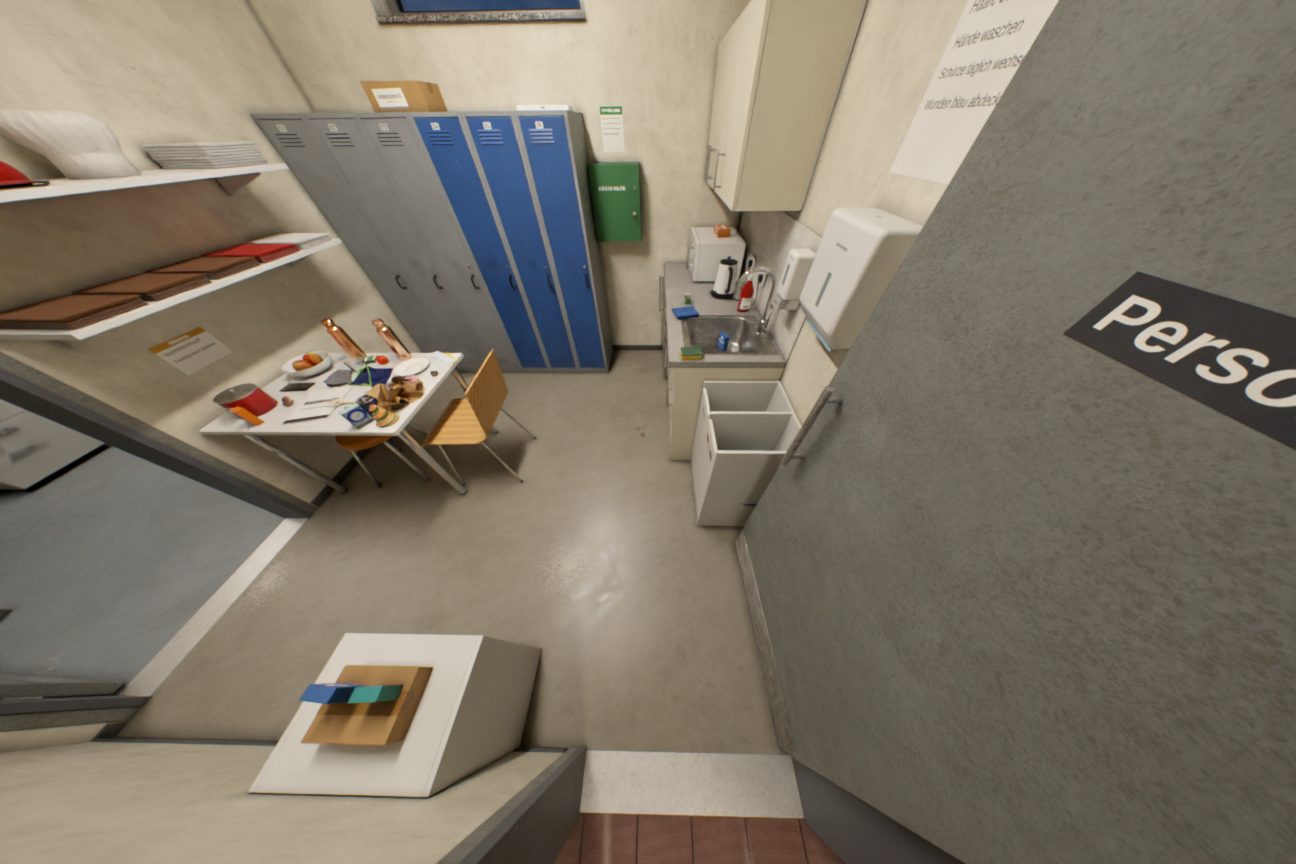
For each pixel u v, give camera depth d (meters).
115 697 1.175
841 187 1.018
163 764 0.877
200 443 1.384
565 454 2.150
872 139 0.872
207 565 1.623
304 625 1.422
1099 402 0.305
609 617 1.435
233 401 1.345
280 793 0.693
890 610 0.581
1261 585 0.226
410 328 2.500
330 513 1.836
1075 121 0.318
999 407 0.393
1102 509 0.305
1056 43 0.331
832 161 1.072
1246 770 0.233
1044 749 0.354
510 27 1.583
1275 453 0.220
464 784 0.768
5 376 0.964
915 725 0.530
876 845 0.683
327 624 1.425
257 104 1.575
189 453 1.349
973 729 0.433
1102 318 0.302
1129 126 0.283
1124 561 0.291
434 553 1.658
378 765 0.713
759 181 1.223
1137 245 0.280
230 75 1.475
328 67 1.697
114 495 1.940
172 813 0.590
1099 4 0.300
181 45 1.323
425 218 1.888
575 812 0.975
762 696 1.232
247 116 1.537
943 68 0.655
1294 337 0.212
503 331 2.509
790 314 1.390
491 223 1.904
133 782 0.740
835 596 0.756
